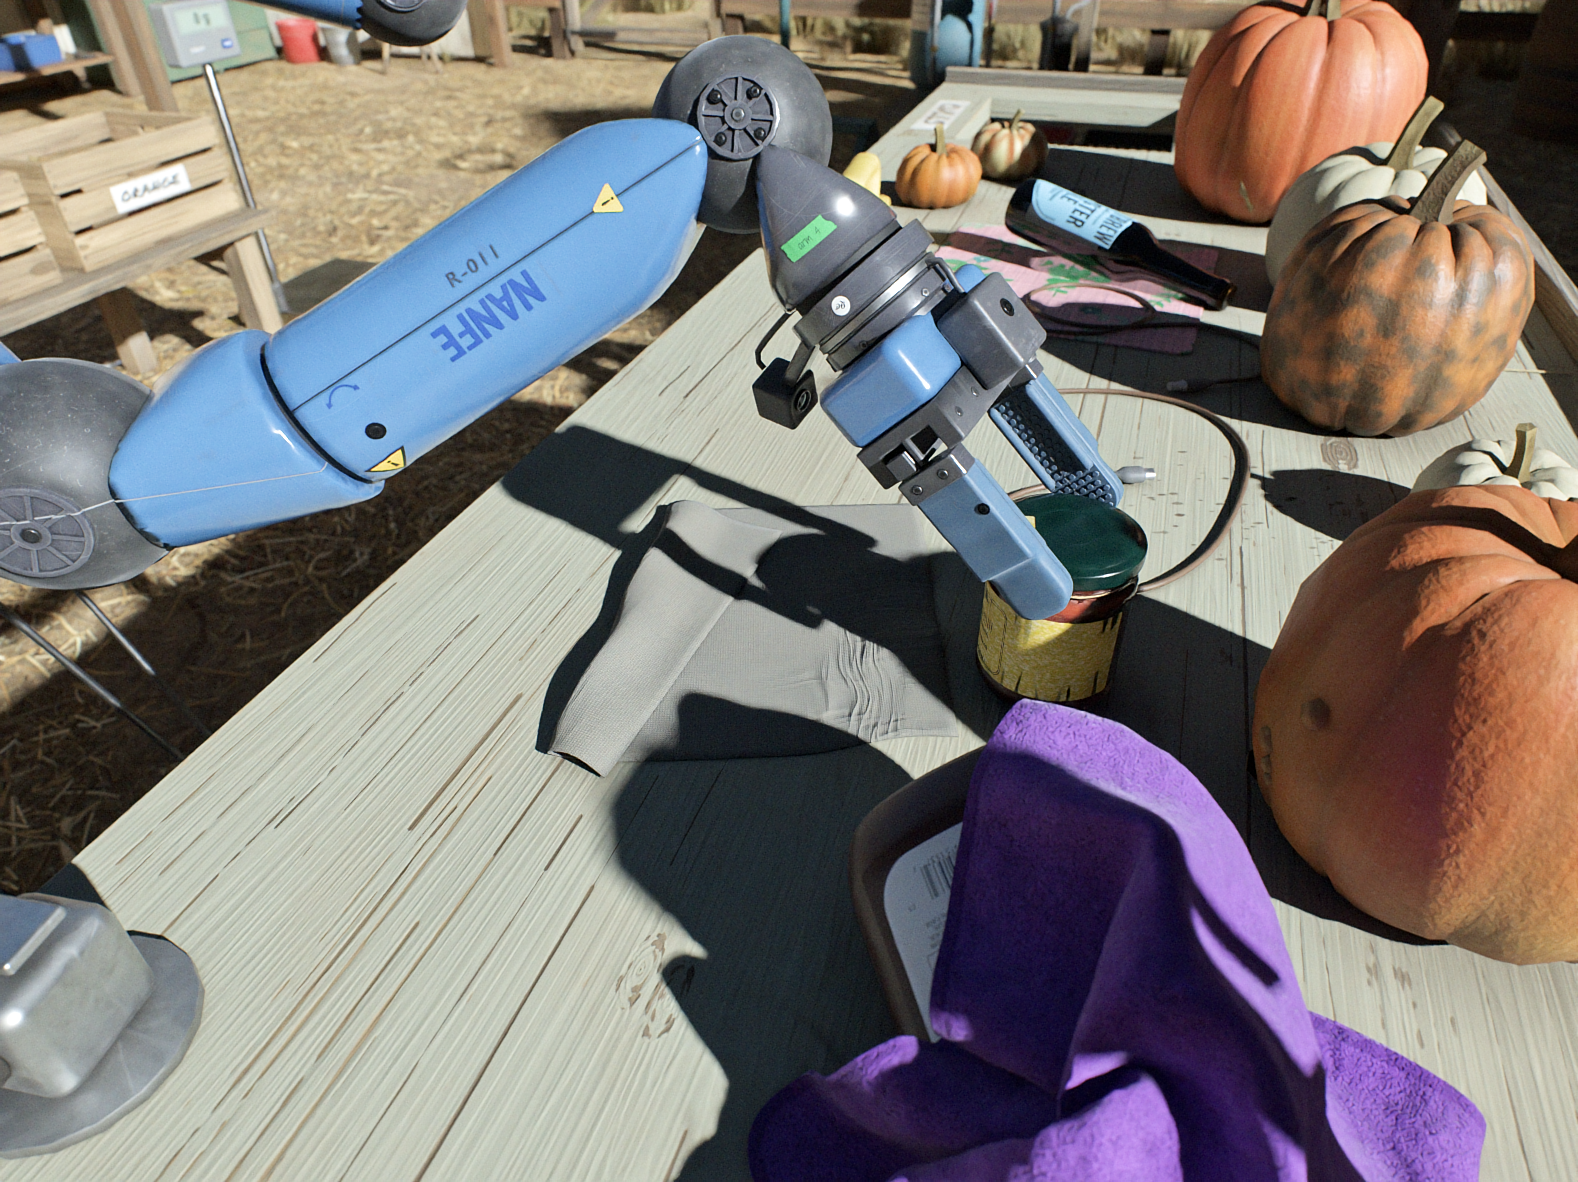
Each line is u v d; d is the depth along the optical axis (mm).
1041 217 956
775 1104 335
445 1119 337
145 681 1784
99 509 401
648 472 681
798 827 435
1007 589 430
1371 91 972
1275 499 645
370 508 2240
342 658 529
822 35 7522
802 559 596
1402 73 973
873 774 459
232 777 463
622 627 522
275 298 3065
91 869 422
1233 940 287
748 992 373
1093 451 470
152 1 5992
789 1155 324
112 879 418
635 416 748
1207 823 316
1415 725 335
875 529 620
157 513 410
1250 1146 243
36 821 1530
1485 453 570
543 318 408
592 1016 366
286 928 398
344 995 374
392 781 459
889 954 329
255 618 1926
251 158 4765
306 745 478
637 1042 358
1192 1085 260
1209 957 270
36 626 1914
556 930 396
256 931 397
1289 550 599
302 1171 325
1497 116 5160
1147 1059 264
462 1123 336
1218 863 301
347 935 395
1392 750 340
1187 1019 252
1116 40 6350
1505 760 317
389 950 389
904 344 394
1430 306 632
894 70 6371
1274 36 989
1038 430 473
